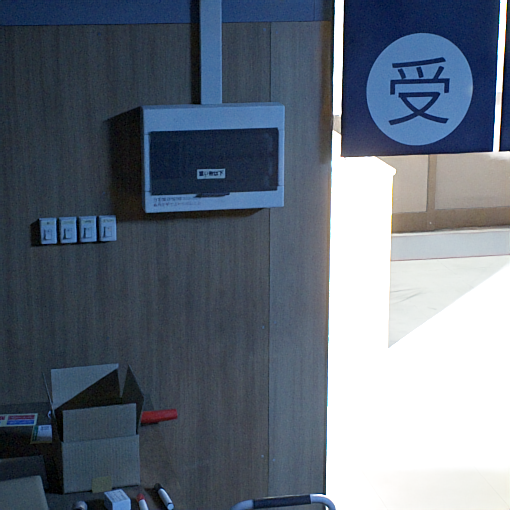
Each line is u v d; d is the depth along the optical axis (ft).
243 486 12.687
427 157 28.098
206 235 11.953
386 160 27.922
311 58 11.730
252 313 12.243
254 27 11.550
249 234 12.037
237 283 12.136
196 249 11.968
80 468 10.060
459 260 26.146
